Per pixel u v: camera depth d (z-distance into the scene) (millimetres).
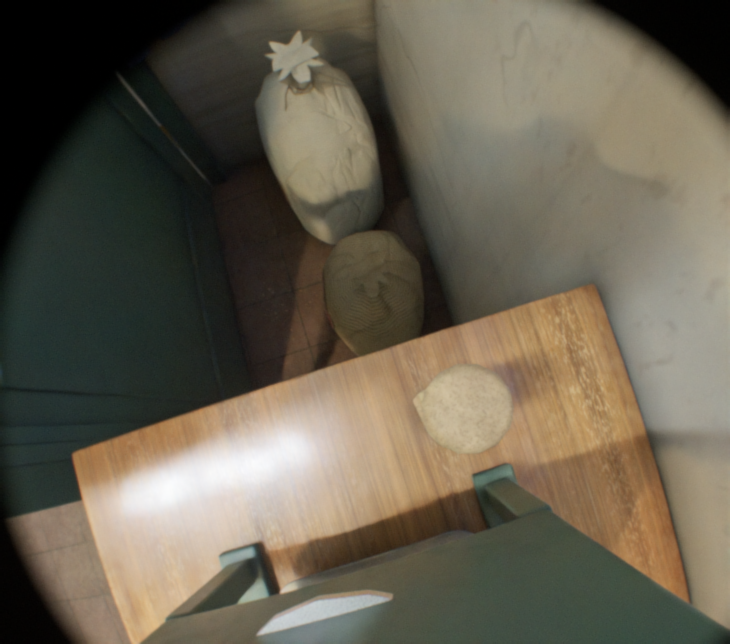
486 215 631
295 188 875
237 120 1054
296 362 1194
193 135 999
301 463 359
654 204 270
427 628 145
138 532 354
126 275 672
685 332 283
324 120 757
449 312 1206
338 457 360
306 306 1208
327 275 921
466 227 759
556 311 371
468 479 358
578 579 144
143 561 351
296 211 1032
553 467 358
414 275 909
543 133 381
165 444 361
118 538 353
